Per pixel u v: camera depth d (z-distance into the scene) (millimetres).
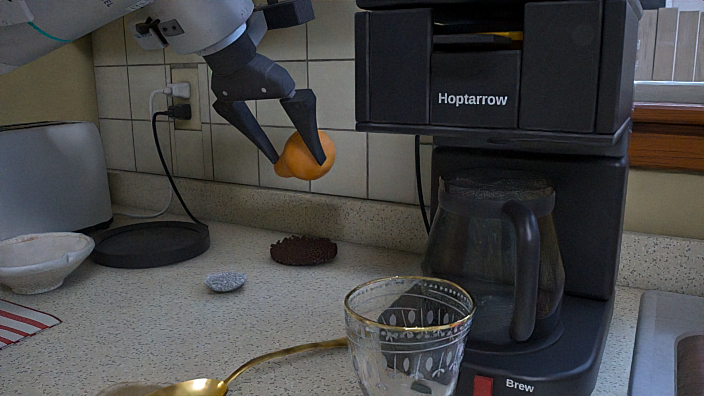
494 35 368
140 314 640
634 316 620
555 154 555
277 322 619
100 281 741
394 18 426
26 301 674
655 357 525
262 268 788
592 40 362
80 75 1127
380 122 451
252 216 992
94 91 1159
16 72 1010
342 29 848
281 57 913
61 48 1083
